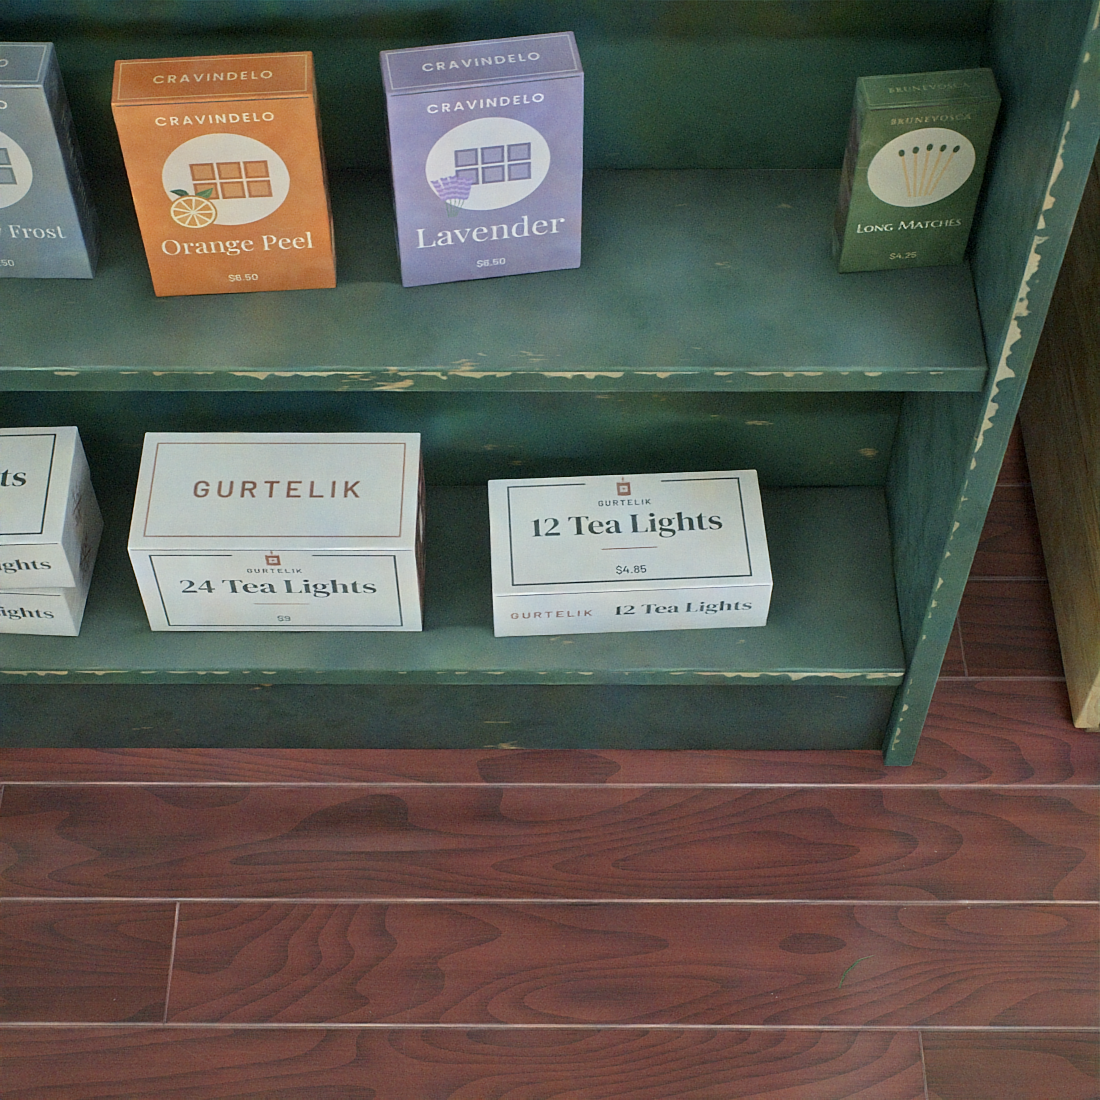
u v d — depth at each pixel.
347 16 0.956
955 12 0.951
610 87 0.990
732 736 1.251
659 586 1.153
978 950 1.184
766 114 1.004
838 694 1.209
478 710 1.228
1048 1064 1.143
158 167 0.914
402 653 1.181
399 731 1.249
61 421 1.207
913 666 1.161
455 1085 1.138
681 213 1.014
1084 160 0.837
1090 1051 1.147
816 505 1.243
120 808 1.244
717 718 1.233
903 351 0.959
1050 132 0.838
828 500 1.245
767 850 1.224
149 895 1.209
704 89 0.991
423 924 1.197
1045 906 1.200
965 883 1.210
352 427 1.209
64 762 1.264
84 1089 1.139
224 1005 1.168
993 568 1.346
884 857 1.220
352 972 1.179
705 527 1.178
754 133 1.014
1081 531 1.219
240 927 1.197
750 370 0.955
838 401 1.186
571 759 1.262
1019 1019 1.159
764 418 1.200
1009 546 1.356
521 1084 1.138
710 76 0.984
